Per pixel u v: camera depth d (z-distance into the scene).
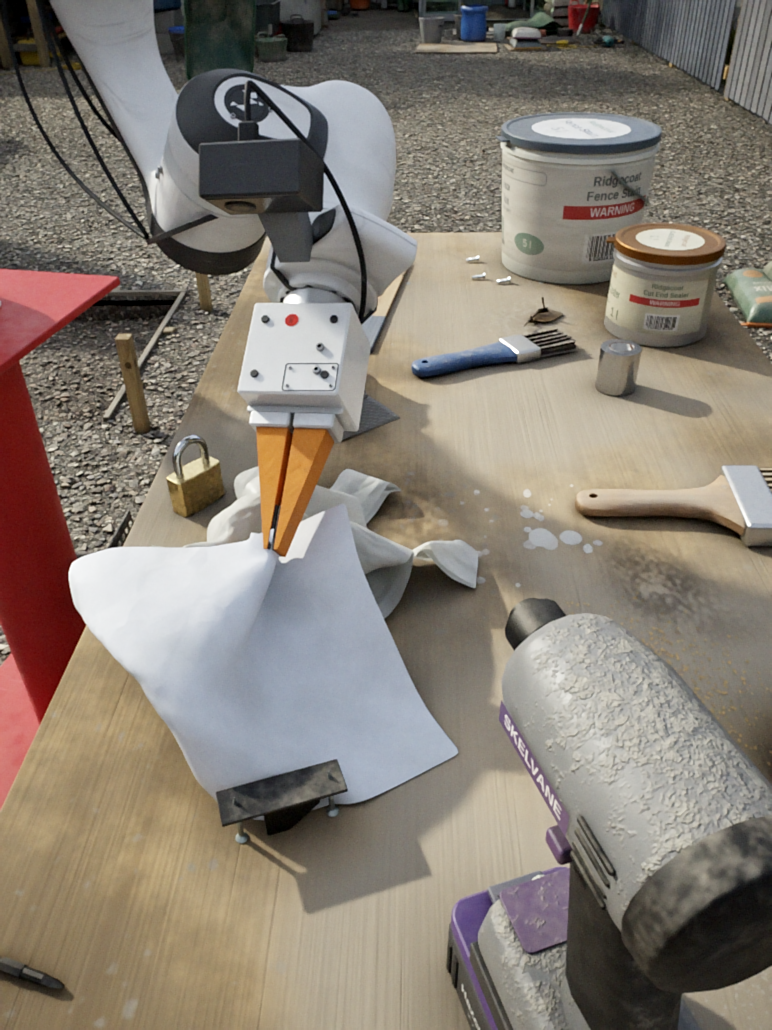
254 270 1.329
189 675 0.510
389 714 0.579
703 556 0.724
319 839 0.508
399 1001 0.432
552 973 0.347
